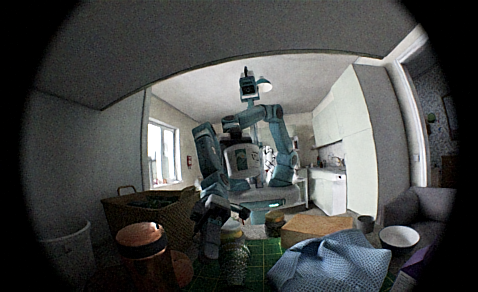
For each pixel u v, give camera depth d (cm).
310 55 152.1
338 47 22.2
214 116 375.3
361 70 102.8
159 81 32.0
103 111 38.7
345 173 155.7
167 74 29.8
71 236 13.0
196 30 18.8
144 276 11.0
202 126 57.2
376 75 98.7
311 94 272.5
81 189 28.0
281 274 20.7
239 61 167.7
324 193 228.8
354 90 114.1
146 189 60.2
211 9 15.0
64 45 9.1
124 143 49.8
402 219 57.2
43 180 15.3
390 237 19.5
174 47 21.8
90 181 32.0
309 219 36.5
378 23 12.2
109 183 40.1
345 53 23.7
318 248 25.3
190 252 34.5
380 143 95.9
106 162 39.9
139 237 12.6
